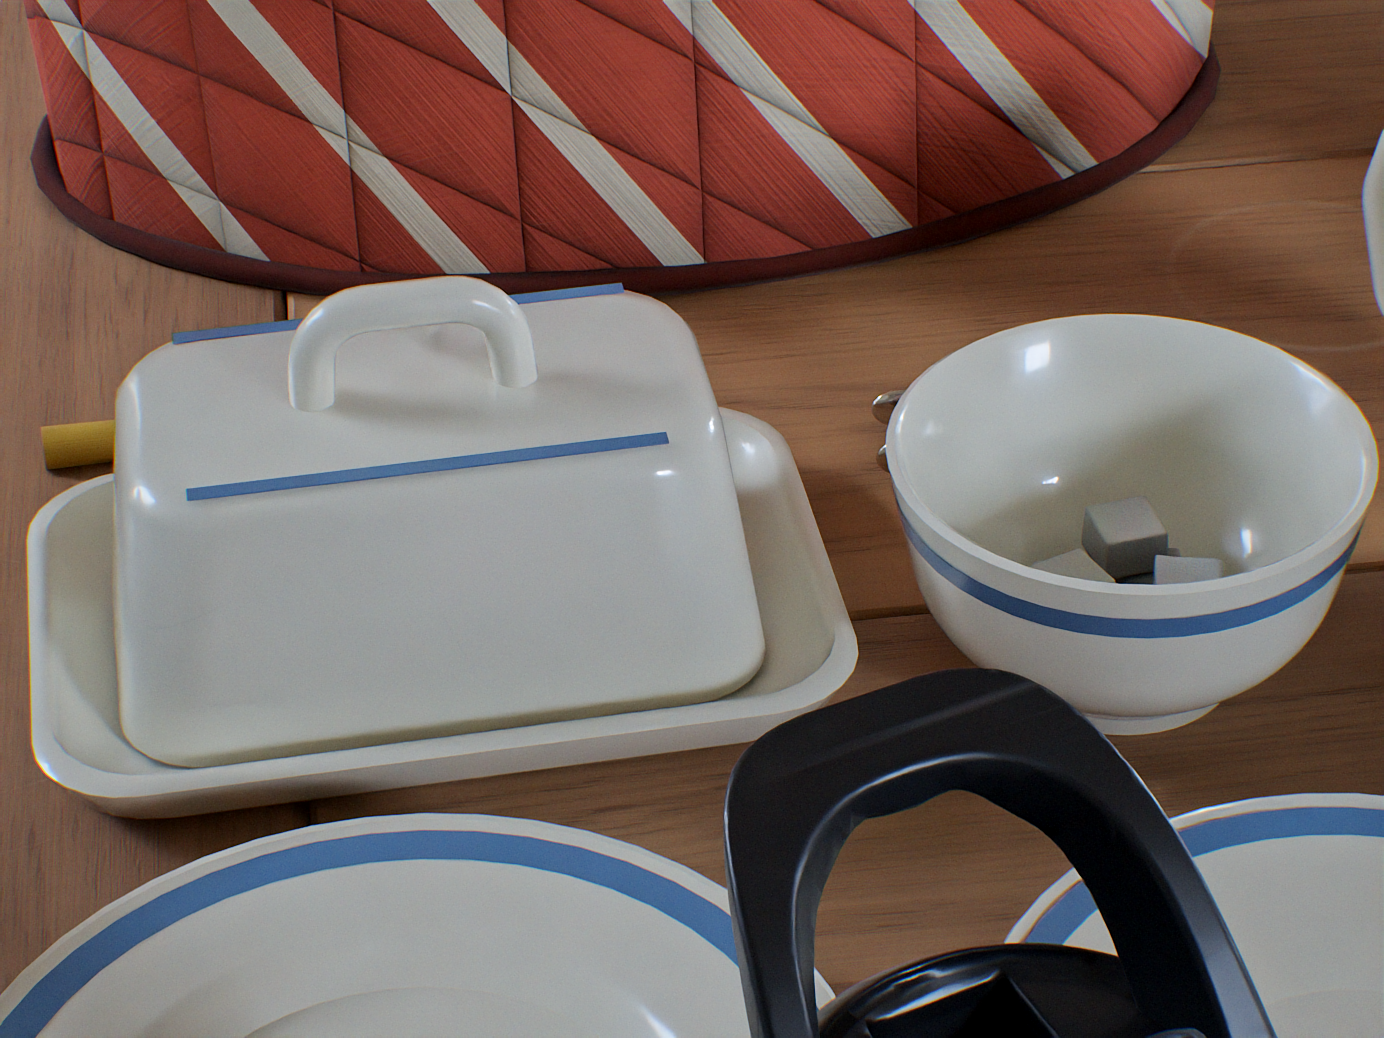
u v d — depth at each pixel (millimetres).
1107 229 900
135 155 881
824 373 847
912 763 413
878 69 855
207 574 695
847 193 874
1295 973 639
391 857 660
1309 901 646
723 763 726
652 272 874
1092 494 770
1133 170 919
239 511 691
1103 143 911
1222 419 758
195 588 696
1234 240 894
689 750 725
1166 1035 372
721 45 839
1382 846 653
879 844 704
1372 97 955
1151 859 414
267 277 881
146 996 632
